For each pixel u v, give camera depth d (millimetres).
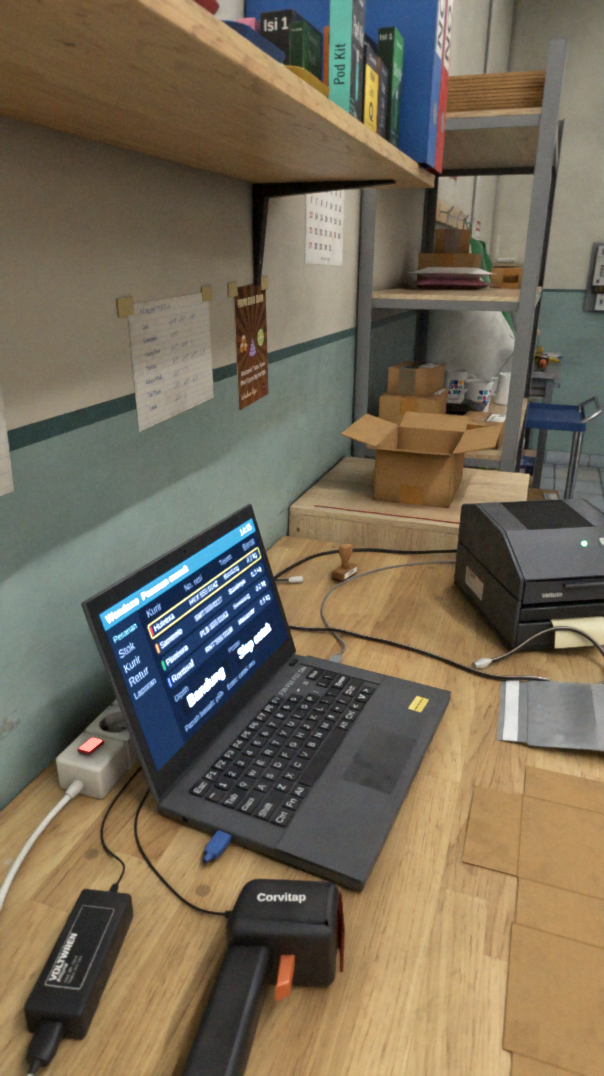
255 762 745
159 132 659
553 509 1172
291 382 1359
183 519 1002
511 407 1696
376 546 1397
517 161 2157
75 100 531
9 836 670
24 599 699
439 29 929
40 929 577
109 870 634
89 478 776
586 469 5009
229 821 670
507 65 4368
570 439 5042
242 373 1130
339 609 1116
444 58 987
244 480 1198
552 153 1490
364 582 1211
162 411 905
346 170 915
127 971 544
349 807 686
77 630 791
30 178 634
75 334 722
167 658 727
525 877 628
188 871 633
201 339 982
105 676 859
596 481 4733
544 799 720
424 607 1125
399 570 1260
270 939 511
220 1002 473
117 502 835
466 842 666
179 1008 517
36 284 658
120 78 466
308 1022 508
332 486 1564
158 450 911
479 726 836
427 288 2014
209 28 395
